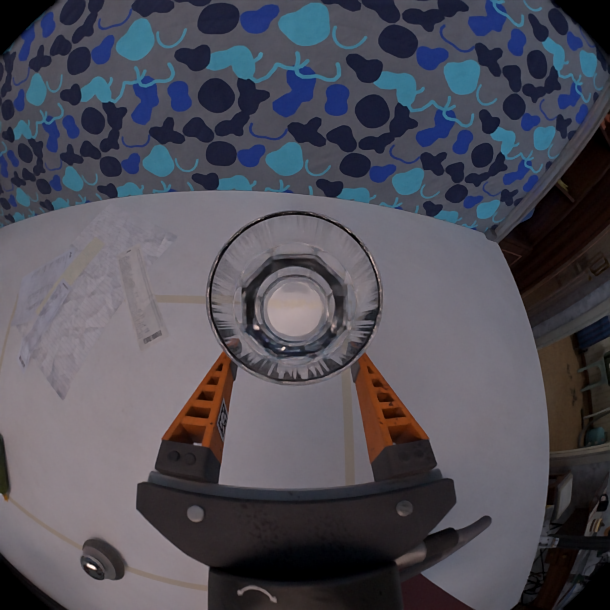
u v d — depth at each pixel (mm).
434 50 188
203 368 321
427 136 353
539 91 166
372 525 51
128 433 257
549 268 691
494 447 319
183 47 184
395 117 327
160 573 158
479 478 290
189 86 255
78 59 108
